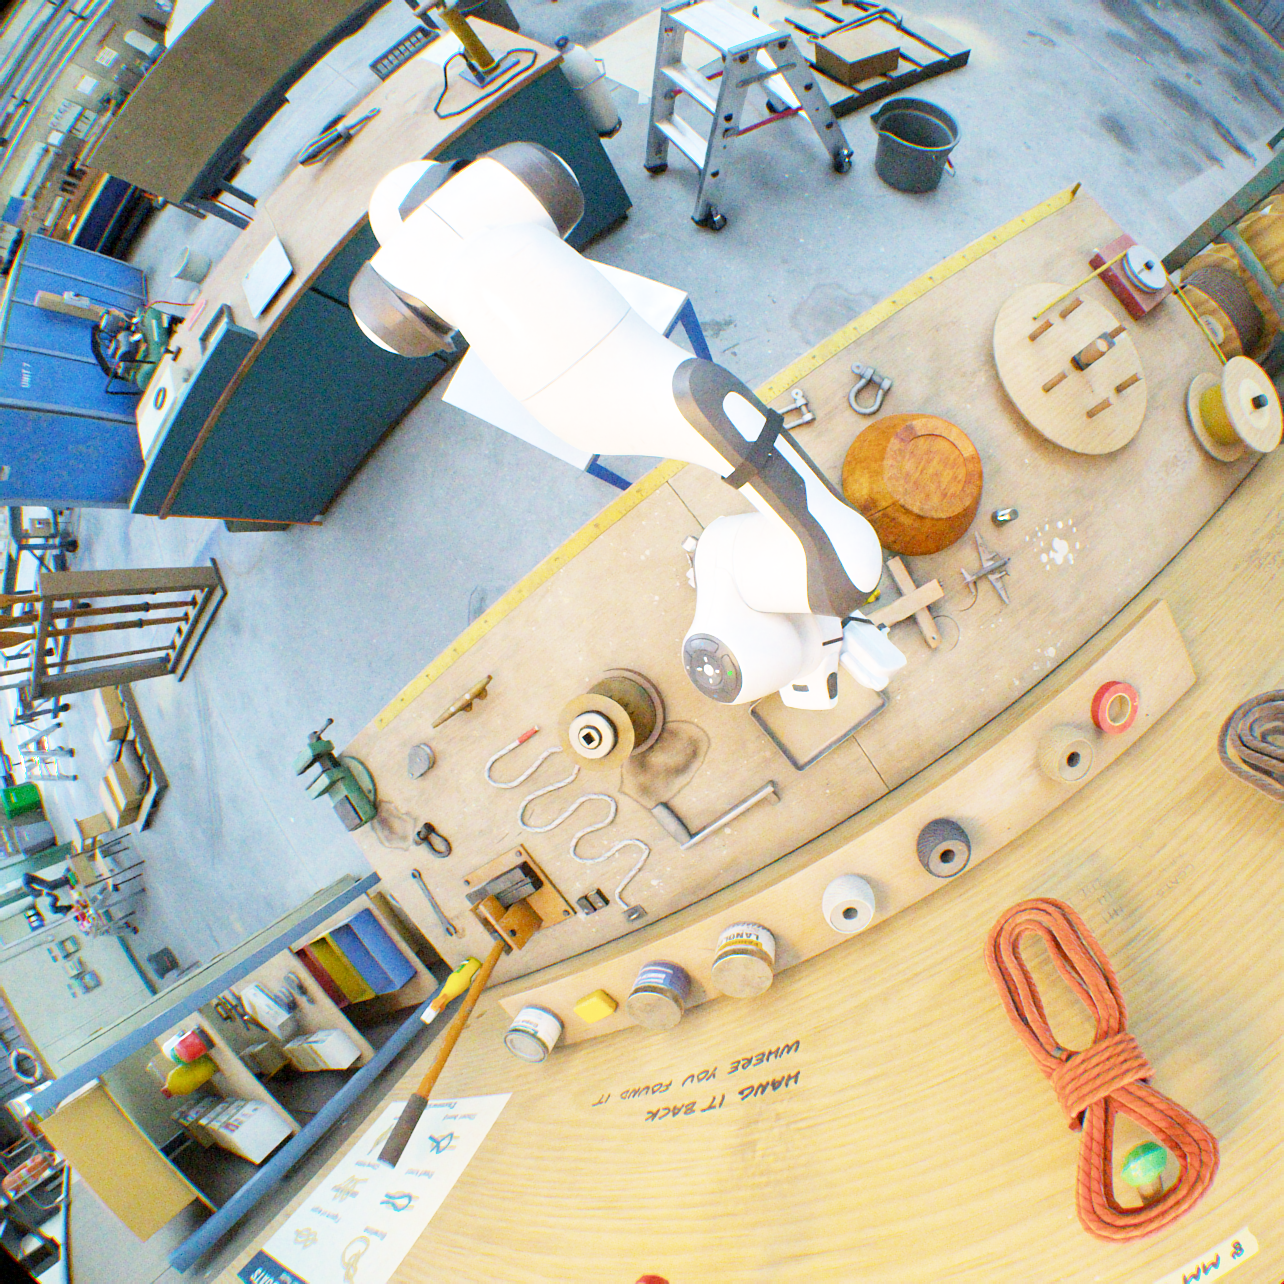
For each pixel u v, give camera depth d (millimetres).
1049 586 782
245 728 2531
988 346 761
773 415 363
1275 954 147
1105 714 470
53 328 1644
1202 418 629
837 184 1544
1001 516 763
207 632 2560
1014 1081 250
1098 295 680
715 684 473
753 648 459
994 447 783
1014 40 1141
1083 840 430
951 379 787
